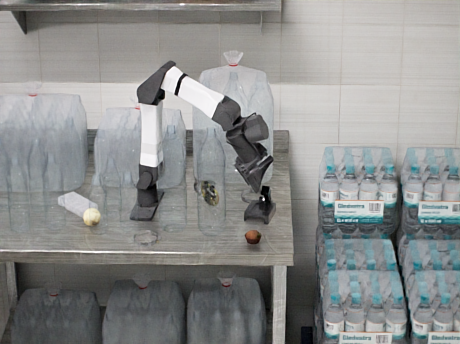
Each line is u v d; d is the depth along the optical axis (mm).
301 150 4048
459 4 3828
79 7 3584
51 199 3708
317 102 3975
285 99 3972
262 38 3884
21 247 3427
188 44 3895
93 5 3581
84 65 3928
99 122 4012
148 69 3932
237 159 3534
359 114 3992
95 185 3800
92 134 4004
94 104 3985
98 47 3902
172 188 3783
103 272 4252
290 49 3899
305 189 4108
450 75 3930
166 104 3983
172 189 3776
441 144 4034
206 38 3886
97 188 3780
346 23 3861
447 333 3606
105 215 3612
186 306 4307
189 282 4265
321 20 3857
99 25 3870
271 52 3904
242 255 3410
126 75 3942
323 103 3977
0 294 4296
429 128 4010
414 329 3624
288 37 3882
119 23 3867
